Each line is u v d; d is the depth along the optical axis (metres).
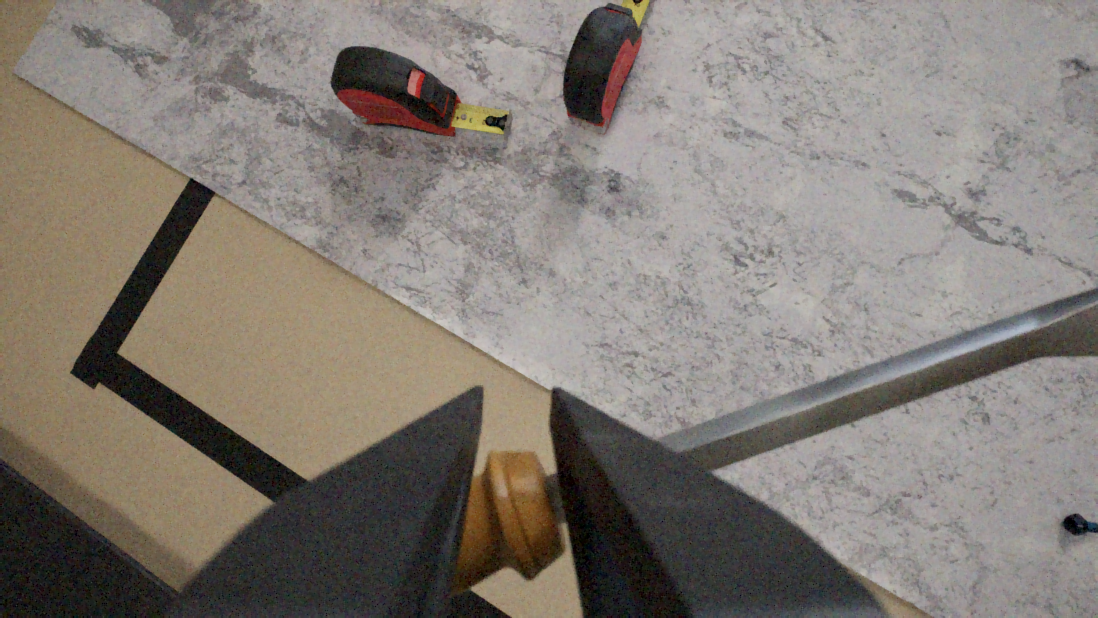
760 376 0.439
